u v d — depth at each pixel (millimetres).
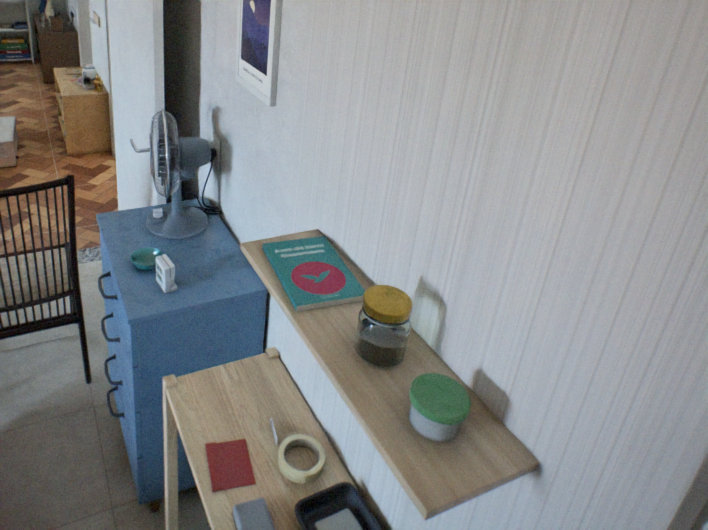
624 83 561
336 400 1222
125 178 2759
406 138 894
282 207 1526
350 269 1077
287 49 1390
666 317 548
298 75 1351
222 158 1958
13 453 2048
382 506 1091
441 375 772
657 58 529
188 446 1228
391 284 978
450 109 794
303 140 1230
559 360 670
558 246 653
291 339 1415
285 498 1133
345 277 1031
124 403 1867
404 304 830
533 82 660
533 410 715
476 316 792
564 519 689
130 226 1916
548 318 678
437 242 852
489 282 761
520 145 688
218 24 1842
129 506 1895
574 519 675
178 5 2262
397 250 950
